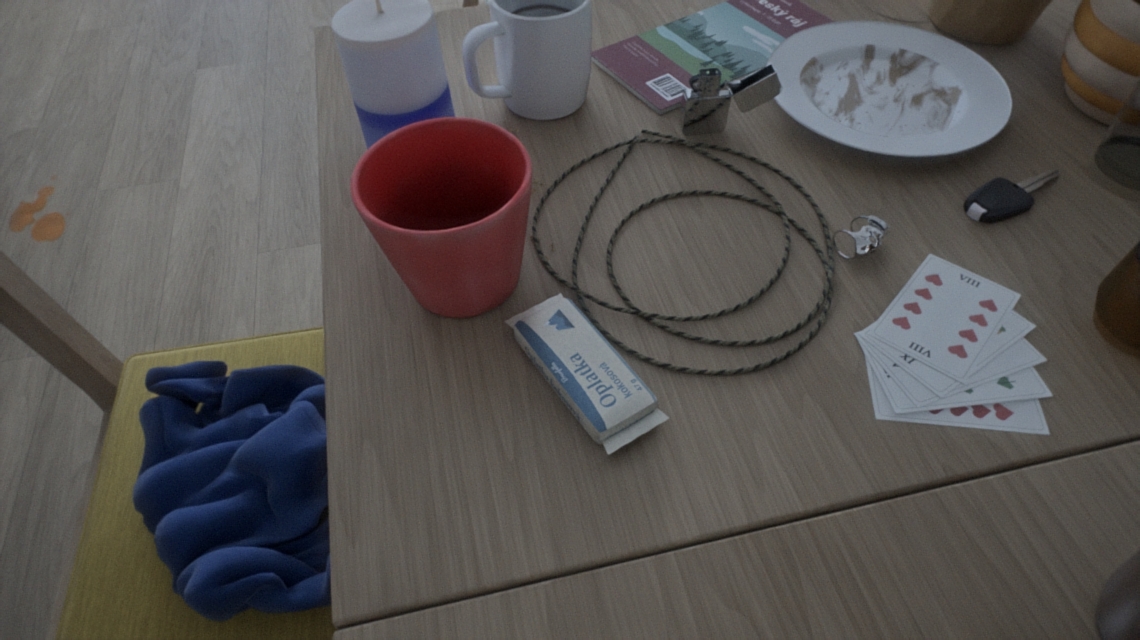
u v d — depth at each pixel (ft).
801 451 1.399
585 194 1.875
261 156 5.929
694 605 1.221
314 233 5.352
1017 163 1.921
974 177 1.889
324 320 1.628
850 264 1.704
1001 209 1.766
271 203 5.567
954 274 1.668
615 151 1.982
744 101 1.959
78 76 6.716
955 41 2.297
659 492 1.351
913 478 1.360
